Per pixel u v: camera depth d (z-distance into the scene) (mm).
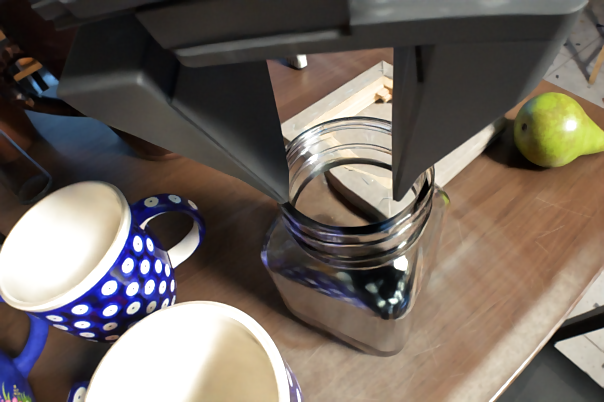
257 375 209
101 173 370
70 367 239
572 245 245
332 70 430
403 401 201
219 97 84
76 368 238
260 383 209
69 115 351
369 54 441
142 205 210
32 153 418
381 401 203
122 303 195
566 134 253
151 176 355
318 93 404
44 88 1754
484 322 223
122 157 382
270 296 255
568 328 451
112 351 144
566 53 1626
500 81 54
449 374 207
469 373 205
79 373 235
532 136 267
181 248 251
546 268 238
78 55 64
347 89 366
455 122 68
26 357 212
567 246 246
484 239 260
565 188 277
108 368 142
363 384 210
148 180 352
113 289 186
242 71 96
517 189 283
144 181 352
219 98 84
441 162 286
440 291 240
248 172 100
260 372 207
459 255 255
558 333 474
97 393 136
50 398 225
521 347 209
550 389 427
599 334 844
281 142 124
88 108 67
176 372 184
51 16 52
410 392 204
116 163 377
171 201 217
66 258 237
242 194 322
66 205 222
